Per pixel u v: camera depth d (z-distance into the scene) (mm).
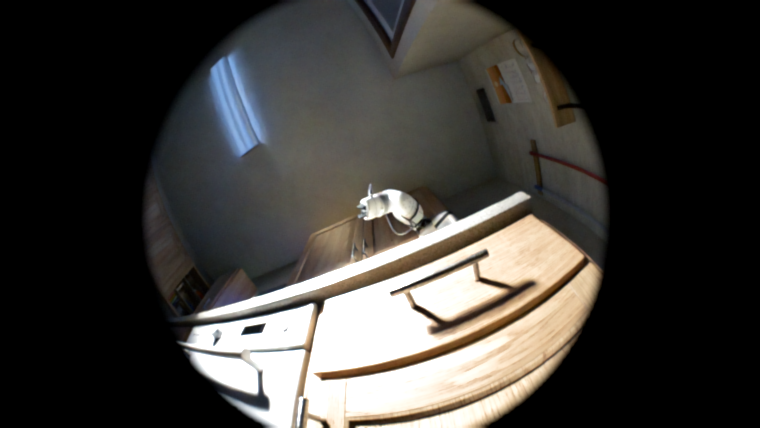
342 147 1761
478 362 156
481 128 1707
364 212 693
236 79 1409
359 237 1255
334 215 2002
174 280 1409
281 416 158
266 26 1189
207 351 241
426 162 1832
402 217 760
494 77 1108
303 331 311
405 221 800
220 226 2007
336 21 1271
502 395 110
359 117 1666
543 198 1209
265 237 2074
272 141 1702
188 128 1521
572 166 718
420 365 185
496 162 1768
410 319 251
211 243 2093
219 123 1570
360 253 1081
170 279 1348
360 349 236
